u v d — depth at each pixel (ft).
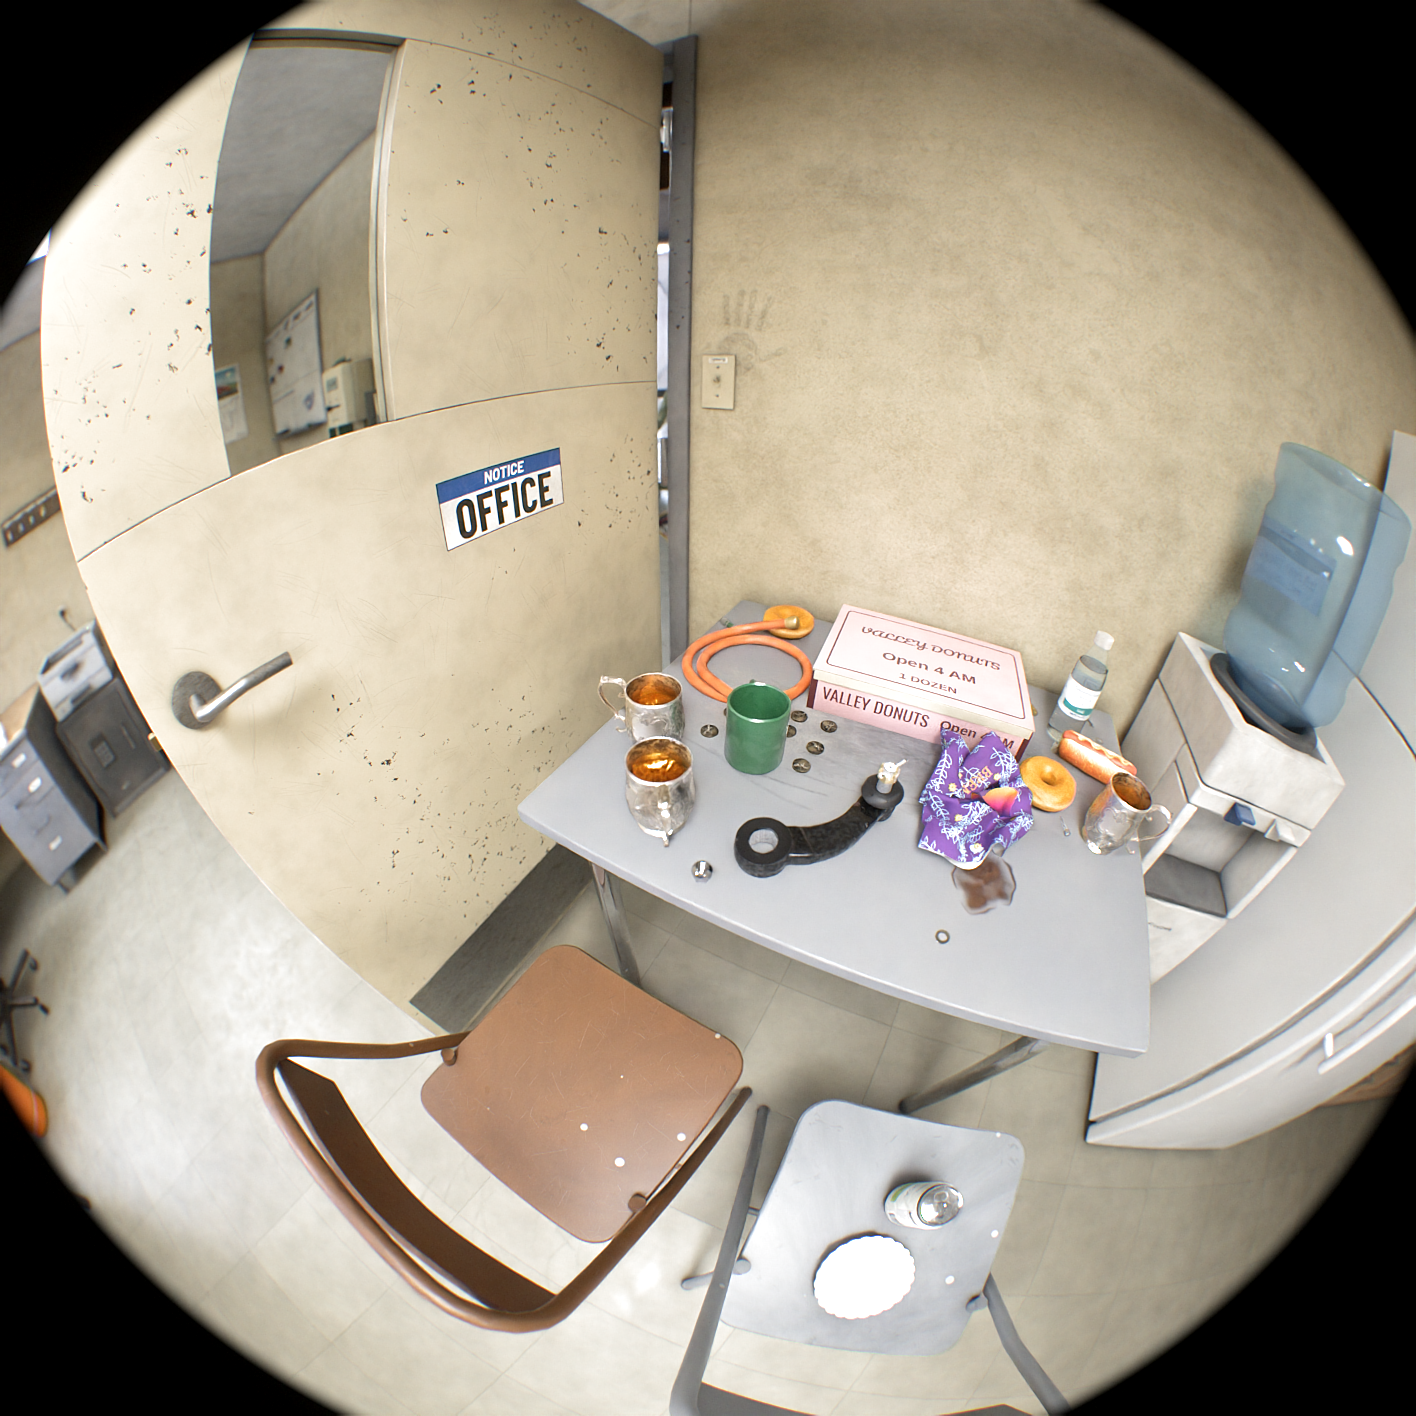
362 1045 1.365
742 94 1.467
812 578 3.328
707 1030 2.049
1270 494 1.346
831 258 2.062
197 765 1.179
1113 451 1.888
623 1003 2.150
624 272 2.233
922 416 2.392
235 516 1.113
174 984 2.495
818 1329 0.780
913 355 2.210
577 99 1.215
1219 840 1.784
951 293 1.884
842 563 3.160
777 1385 0.851
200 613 1.093
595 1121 1.647
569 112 1.251
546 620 2.846
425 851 2.427
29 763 2.001
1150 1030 2.062
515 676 2.752
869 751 2.348
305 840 1.702
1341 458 0.845
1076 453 2.024
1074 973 1.328
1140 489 1.897
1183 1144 1.425
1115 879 1.630
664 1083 1.823
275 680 1.451
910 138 1.345
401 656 2.005
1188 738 1.706
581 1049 1.935
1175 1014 1.883
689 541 3.644
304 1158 0.628
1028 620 2.688
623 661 3.749
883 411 2.489
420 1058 2.813
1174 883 1.851
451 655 2.280
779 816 2.029
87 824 2.980
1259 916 1.483
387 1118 2.329
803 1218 1.266
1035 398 1.991
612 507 3.036
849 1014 3.340
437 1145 2.262
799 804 2.082
